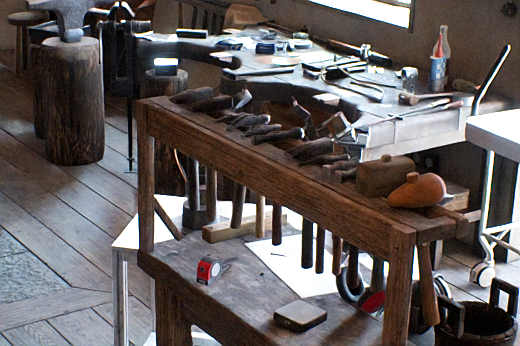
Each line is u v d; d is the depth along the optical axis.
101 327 4.358
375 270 2.336
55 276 4.809
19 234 5.238
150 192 2.971
